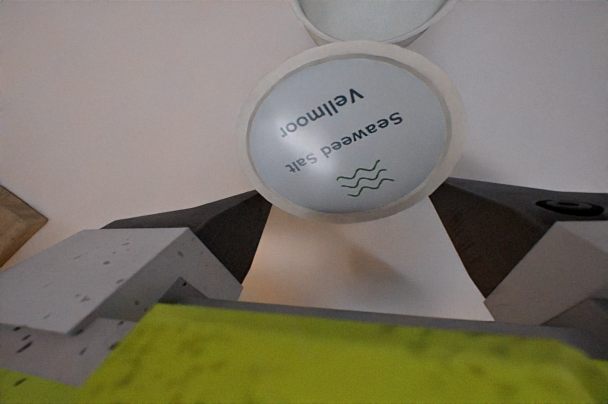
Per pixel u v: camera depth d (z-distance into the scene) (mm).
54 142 173
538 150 122
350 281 180
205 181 165
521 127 119
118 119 156
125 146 164
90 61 143
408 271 167
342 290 185
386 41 75
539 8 100
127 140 161
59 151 175
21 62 151
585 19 99
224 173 159
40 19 138
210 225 57
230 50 127
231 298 64
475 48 109
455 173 134
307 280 187
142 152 163
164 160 163
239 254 70
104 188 183
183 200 175
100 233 54
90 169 177
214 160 157
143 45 134
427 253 158
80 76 148
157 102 147
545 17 101
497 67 111
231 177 160
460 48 110
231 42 126
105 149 168
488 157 128
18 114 168
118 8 128
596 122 113
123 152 166
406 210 148
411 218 150
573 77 108
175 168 164
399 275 170
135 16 128
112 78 145
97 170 177
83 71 146
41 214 207
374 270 172
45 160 181
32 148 178
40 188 194
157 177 170
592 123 114
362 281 178
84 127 163
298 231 169
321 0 97
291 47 122
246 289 203
